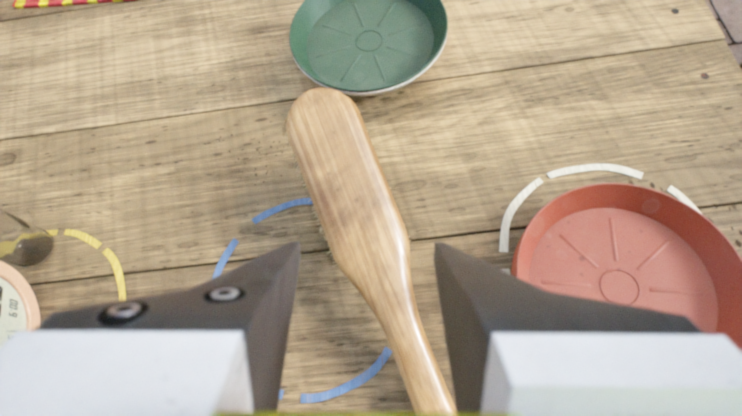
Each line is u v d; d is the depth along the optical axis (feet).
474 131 1.479
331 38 1.586
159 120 1.651
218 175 1.522
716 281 1.124
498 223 1.338
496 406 0.235
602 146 1.404
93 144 1.639
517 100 1.510
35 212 1.544
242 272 0.350
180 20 1.859
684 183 1.324
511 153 1.430
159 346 0.235
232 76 1.699
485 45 1.623
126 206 1.512
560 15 1.641
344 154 1.142
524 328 0.259
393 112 1.547
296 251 0.429
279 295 0.346
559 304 0.286
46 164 1.625
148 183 1.541
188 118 1.639
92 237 1.474
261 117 1.603
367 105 1.572
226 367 0.222
